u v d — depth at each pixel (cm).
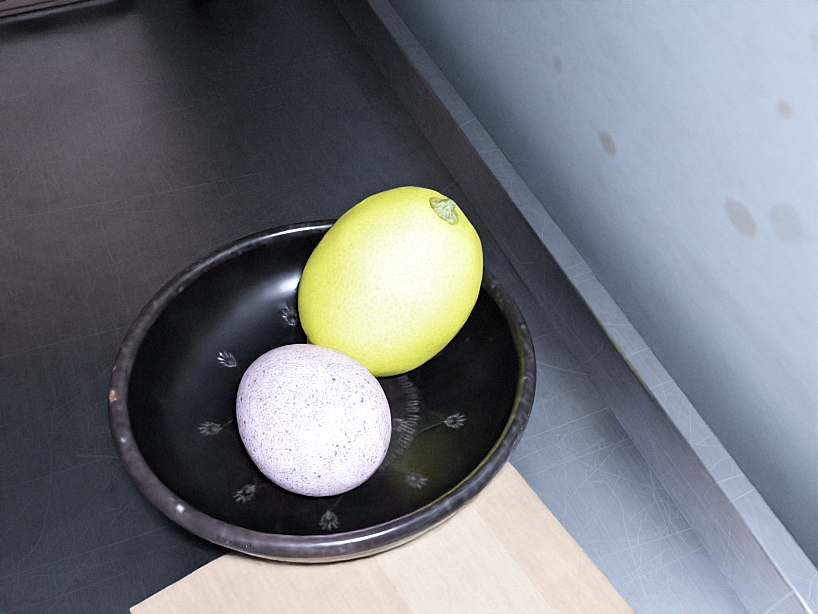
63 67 59.2
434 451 37.7
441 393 39.9
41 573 36.2
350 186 51.7
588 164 43.5
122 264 47.5
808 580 32.1
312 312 36.8
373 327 35.4
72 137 54.4
